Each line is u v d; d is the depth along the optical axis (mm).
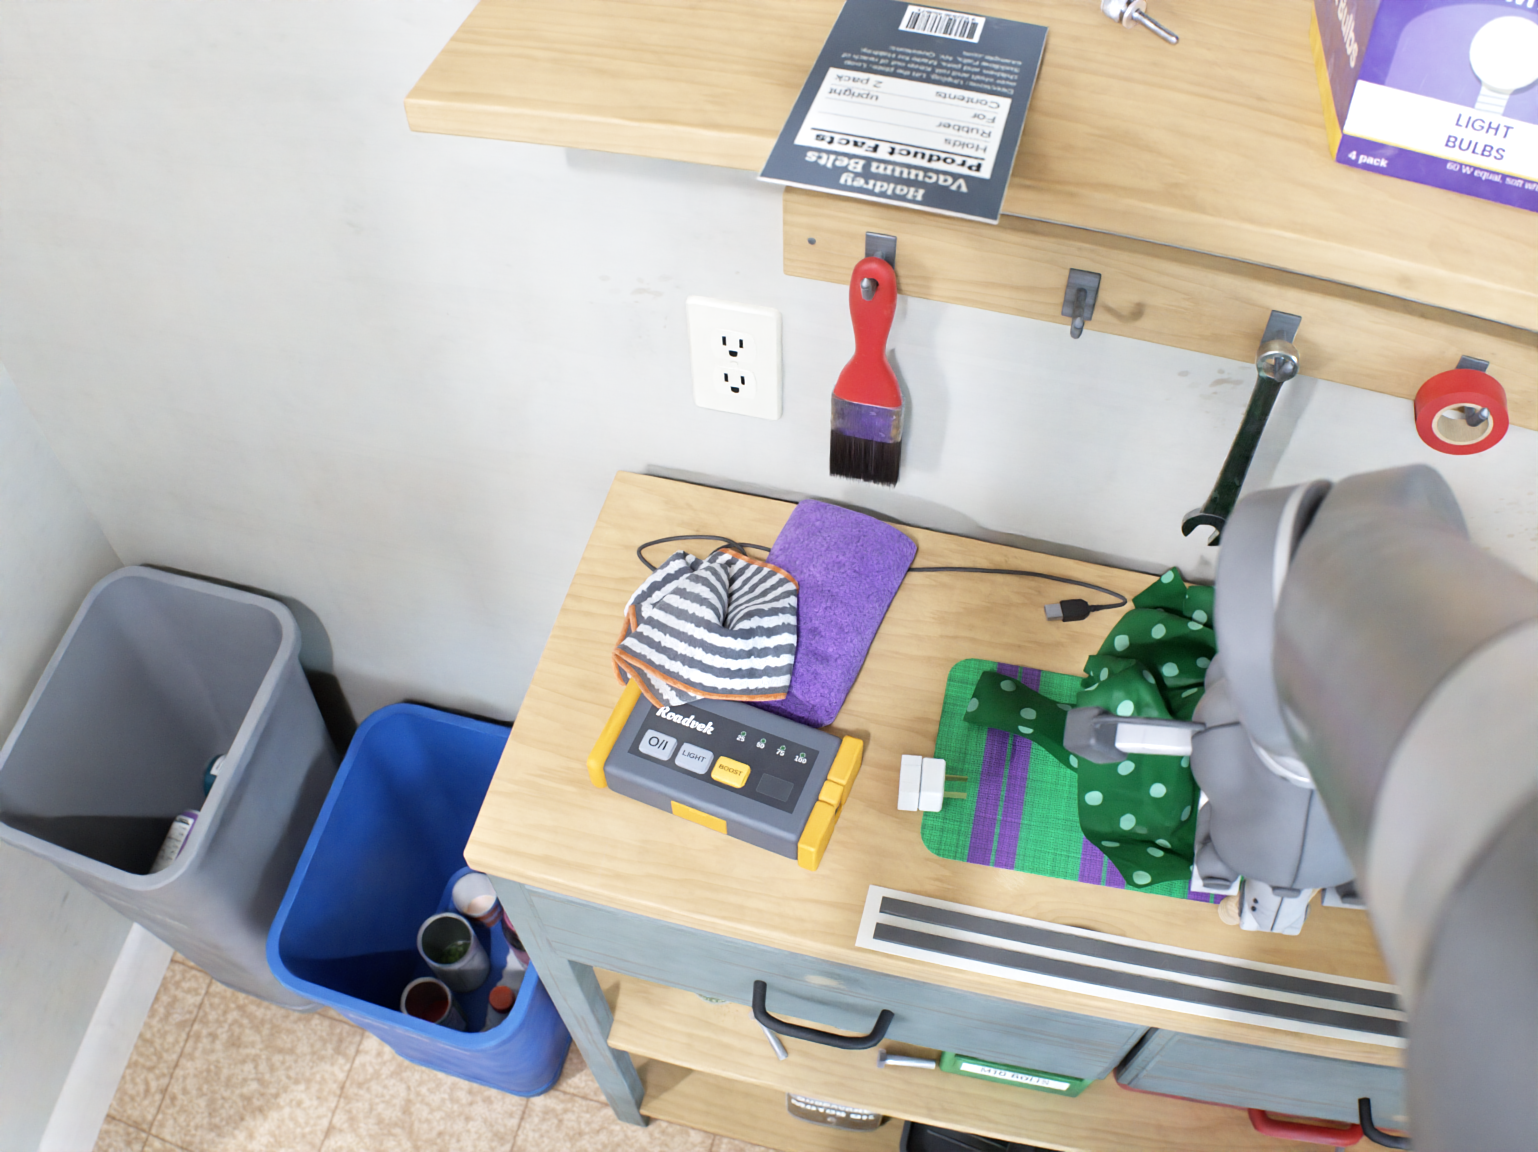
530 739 943
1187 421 902
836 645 948
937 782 885
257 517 1348
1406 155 514
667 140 550
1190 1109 1224
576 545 1231
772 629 926
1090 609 991
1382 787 205
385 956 1645
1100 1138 1212
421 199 919
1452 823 164
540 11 604
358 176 914
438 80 572
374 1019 1322
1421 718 202
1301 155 533
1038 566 1021
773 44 580
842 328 922
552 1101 1648
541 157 861
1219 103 555
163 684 1567
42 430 1327
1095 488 984
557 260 938
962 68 551
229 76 860
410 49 809
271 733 1386
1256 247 512
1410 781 191
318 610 1481
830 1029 1289
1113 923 853
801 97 538
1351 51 503
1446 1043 134
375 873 1588
